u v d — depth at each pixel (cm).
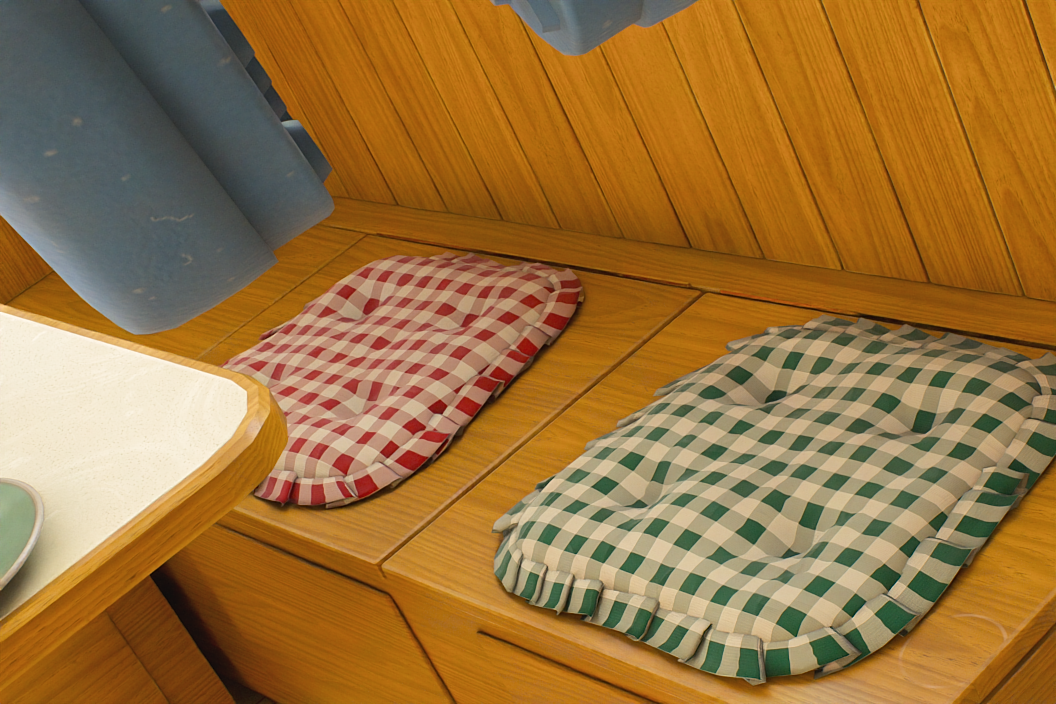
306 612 185.0
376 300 194.9
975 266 155.2
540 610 144.1
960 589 128.0
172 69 7.2
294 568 179.0
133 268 7.9
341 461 169.1
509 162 195.0
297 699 209.1
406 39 193.8
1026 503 132.7
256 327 205.7
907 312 158.6
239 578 193.3
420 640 169.2
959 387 140.9
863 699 122.9
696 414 151.6
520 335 177.2
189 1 7.0
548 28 8.4
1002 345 149.4
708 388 154.6
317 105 215.9
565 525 146.2
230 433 120.2
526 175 194.3
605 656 137.0
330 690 195.9
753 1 153.6
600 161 183.4
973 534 131.0
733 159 168.6
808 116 157.8
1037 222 146.9
